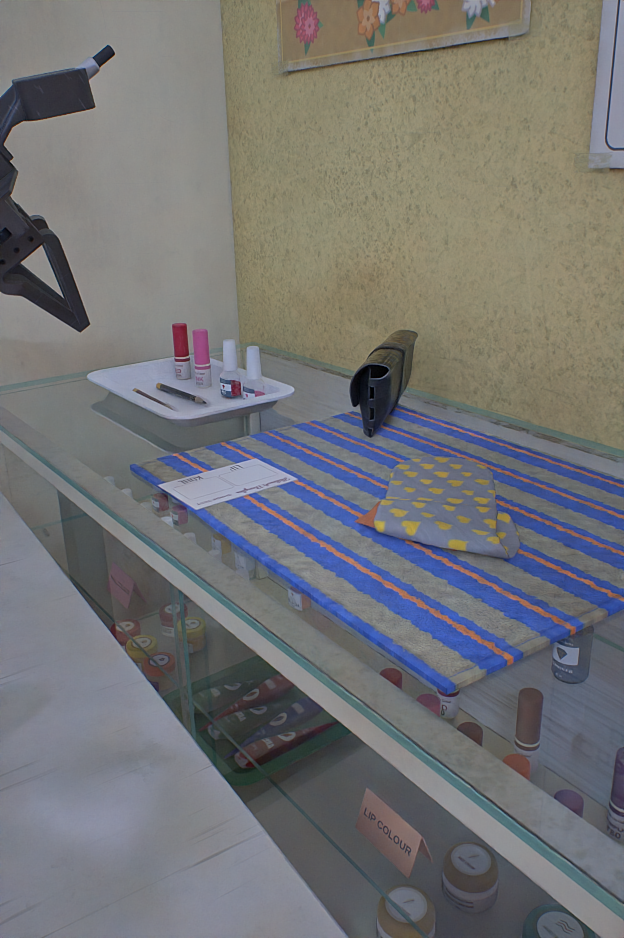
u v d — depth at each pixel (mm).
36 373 1168
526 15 775
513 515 660
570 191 788
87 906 365
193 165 1222
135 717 487
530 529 635
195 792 429
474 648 486
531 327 863
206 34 1179
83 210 1144
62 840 401
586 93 751
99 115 1122
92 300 1187
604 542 611
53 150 1099
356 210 1044
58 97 542
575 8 740
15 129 1064
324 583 564
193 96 1192
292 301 1204
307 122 1082
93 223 1157
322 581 567
